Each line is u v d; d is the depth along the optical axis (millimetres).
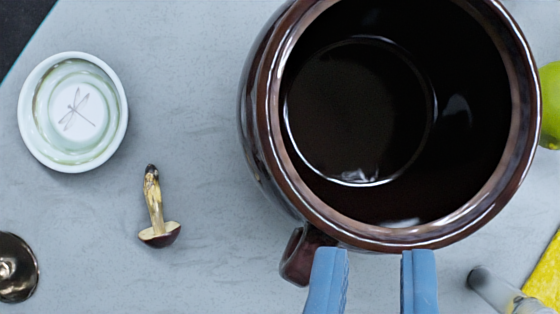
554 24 350
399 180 349
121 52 354
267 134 209
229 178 362
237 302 370
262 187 253
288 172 223
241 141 255
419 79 346
